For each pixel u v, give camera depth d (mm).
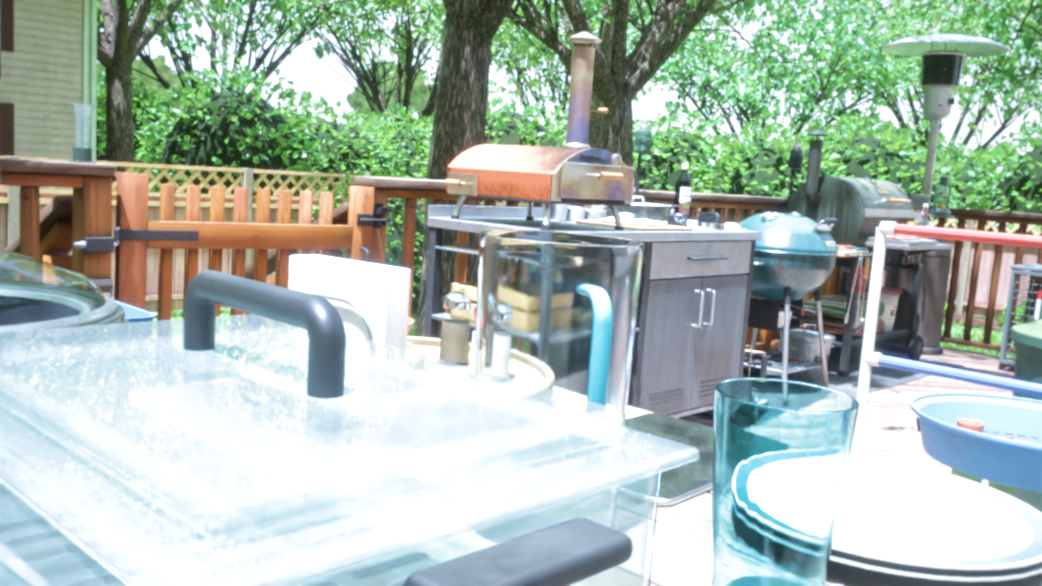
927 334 6475
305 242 3451
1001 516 754
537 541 298
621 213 4075
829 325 5752
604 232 3297
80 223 2915
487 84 8348
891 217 5649
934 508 801
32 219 2792
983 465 2411
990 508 772
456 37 8176
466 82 8188
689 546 711
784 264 4585
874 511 783
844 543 667
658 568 667
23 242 2795
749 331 5906
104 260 2962
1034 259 13039
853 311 5486
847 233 5424
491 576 270
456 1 8044
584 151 3209
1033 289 6310
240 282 394
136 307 3055
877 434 4254
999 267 6535
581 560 290
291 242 3411
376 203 3684
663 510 785
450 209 3583
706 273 3828
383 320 953
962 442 2445
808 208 5582
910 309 6177
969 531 751
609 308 618
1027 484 2354
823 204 5515
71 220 3111
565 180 3137
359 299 971
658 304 3618
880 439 4169
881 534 731
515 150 3382
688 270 3732
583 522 317
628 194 3389
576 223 3741
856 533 730
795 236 4592
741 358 4125
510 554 286
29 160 2746
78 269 2944
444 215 3565
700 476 856
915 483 831
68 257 3166
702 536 736
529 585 273
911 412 4733
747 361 4805
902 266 6204
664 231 3578
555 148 3310
